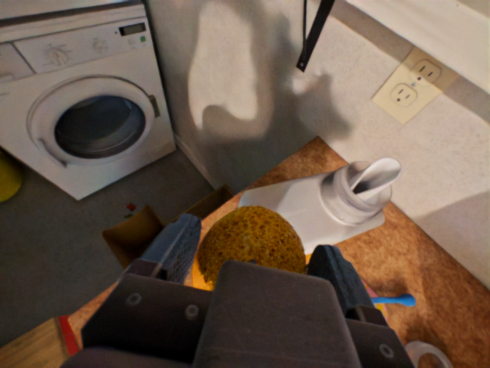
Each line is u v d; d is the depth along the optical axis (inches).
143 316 2.37
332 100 17.17
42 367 12.88
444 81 11.43
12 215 42.69
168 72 38.40
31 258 39.91
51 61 25.84
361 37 13.39
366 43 13.36
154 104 39.47
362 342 2.64
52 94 27.78
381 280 14.47
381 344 2.66
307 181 9.26
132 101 35.59
